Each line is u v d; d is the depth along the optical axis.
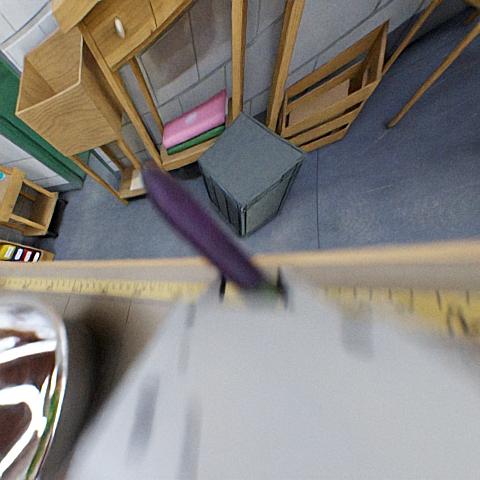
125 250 1.684
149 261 0.320
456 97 0.968
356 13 1.006
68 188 2.392
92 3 0.743
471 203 0.841
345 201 0.995
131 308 0.306
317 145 1.127
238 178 0.844
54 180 2.286
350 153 1.060
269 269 0.223
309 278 0.202
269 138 0.829
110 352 0.297
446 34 1.061
